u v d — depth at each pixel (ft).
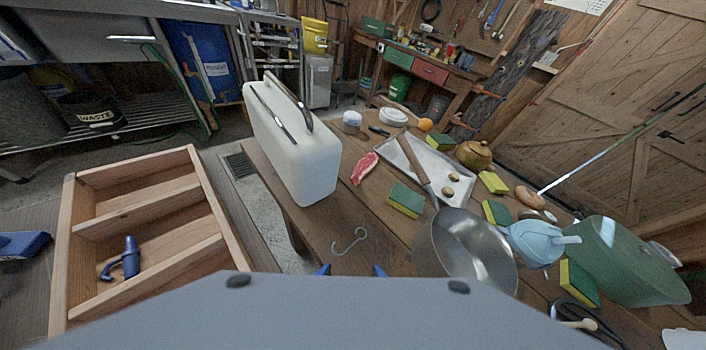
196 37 3.294
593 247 1.109
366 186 1.273
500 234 0.896
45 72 2.654
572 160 5.511
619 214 5.099
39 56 2.061
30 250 0.592
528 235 0.845
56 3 1.821
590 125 4.920
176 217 0.858
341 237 0.945
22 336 0.471
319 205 1.059
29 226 0.669
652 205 4.550
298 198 0.878
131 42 2.502
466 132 5.637
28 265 0.587
